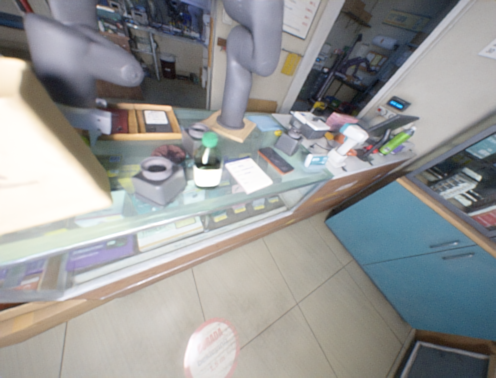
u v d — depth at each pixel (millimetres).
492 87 835
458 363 840
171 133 499
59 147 193
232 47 429
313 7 1393
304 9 1377
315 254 1373
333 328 1042
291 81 1935
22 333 592
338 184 796
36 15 224
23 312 543
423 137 1091
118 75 313
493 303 778
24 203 221
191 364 774
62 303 607
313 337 980
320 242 1472
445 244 878
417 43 3155
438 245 903
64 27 242
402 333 1140
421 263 986
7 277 324
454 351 900
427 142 1080
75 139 251
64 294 445
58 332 728
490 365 756
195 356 794
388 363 998
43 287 537
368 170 831
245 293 1035
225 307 958
